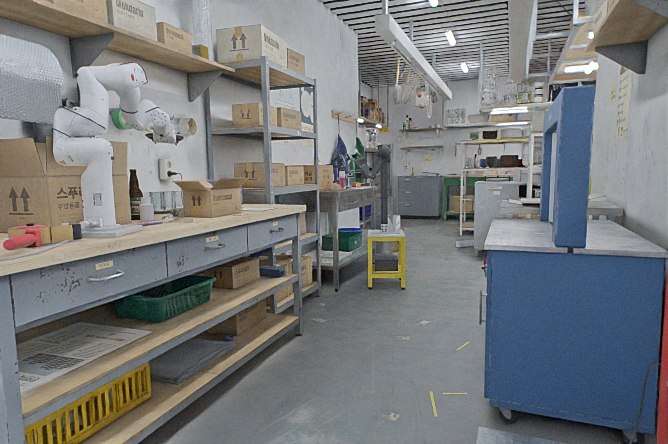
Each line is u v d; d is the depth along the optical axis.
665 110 1.847
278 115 3.193
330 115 5.015
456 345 2.619
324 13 4.777
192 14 2.832
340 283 4.077
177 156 2.735
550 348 1.677
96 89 1.545
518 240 1.782
